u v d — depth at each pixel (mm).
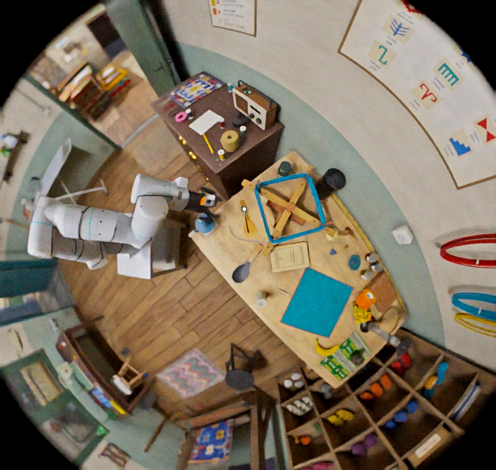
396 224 563
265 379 1578
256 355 1480
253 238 834
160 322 1601
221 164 726
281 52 352
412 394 422
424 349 651
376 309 820
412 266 591
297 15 168
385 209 576
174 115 738
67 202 1400
